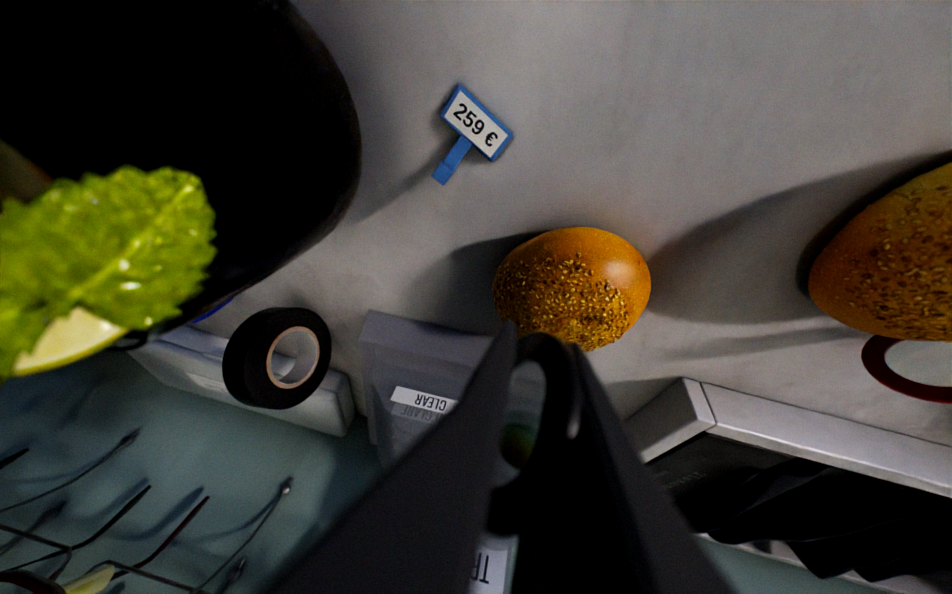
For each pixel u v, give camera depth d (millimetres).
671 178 116
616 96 103
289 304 231
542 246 128
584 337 136
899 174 101
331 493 303
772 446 173
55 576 210
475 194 138
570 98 106
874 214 100
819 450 167
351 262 186
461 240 157
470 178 134
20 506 266
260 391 185
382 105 121
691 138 107
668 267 142
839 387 170
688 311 157
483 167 129
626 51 95
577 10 91
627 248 124
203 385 312
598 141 113
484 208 142
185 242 53
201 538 267
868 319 110
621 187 123
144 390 351
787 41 86
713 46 90
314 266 195
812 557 266
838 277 110
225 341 289
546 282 125
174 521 273
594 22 92
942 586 299
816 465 209
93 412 328
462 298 186
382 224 161
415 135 126
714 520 247
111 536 260
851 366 158
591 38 95
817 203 112
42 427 311
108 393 344
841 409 181
